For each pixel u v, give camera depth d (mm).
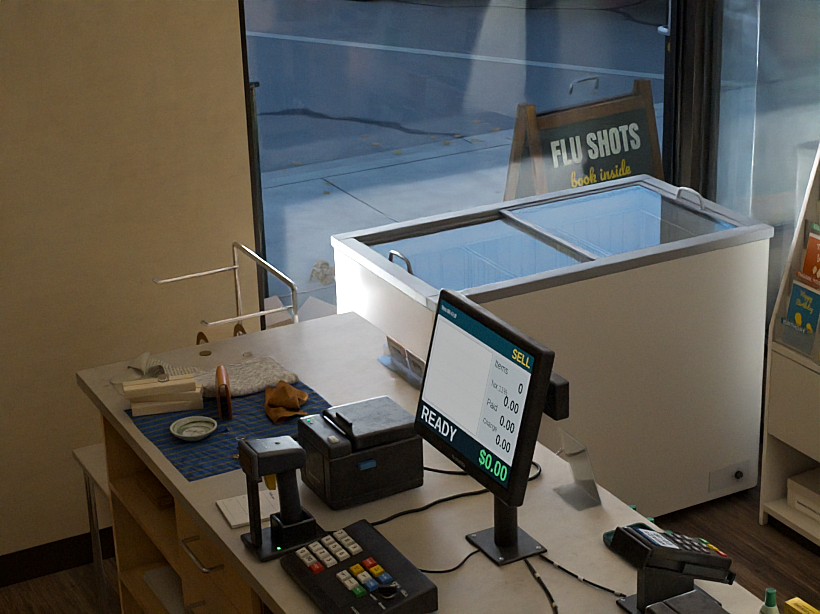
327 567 2812
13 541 4606
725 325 4701
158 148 4450
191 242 4582
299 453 2871
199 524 3084
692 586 2719
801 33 4952
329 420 3097
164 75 4394
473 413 2781
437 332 2893
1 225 4309
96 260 4465
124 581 3878
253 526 2904
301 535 2932
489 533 2953
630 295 4502
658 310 4566
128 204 4458
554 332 4417
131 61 4338
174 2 4344
